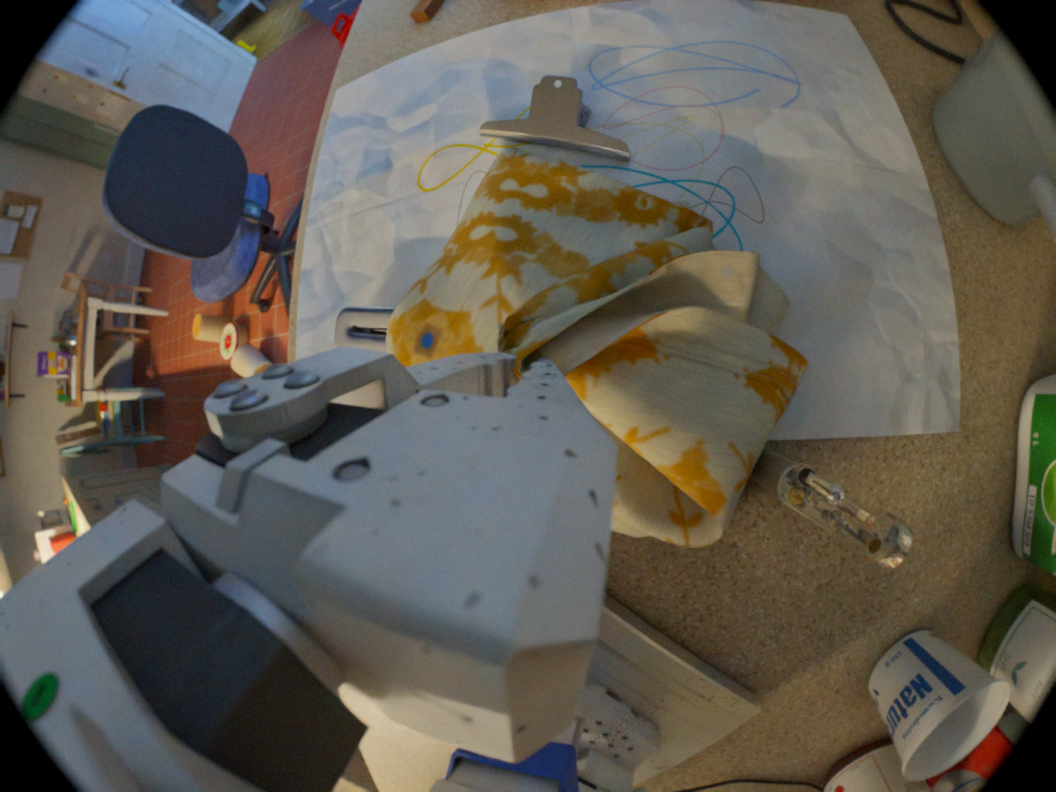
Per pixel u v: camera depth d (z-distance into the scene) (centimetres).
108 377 203.6
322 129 22.7
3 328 94.3
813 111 12.8
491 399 5.5
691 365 12.5
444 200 19.1
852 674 12.5
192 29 109.5
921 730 6.1
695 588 15.7
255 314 153.9
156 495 125.3
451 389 8.9
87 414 181.3
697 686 14.0
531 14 17.3
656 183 15.7
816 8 11.3
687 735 14.0
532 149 17.5
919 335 11.8
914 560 11.8
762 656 14.4
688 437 11.4
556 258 14.4
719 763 14.6
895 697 9.0
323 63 147.0
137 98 98.7
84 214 153.1
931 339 11.6
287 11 172.4
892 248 12.1
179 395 186.6
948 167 10.0
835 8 10.8
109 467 200.7
